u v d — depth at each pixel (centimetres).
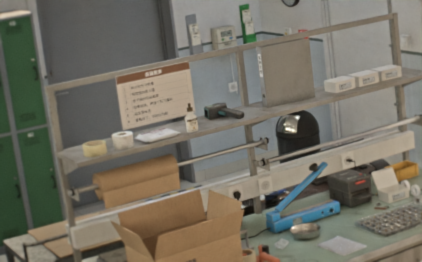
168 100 482.7
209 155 482.9
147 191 462.1
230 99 872.9
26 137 730.3
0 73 714.4
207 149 866.0
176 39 838.3
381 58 749.3
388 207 503.6
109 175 452.8
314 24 808.0
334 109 812.0
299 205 525.1
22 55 721.9
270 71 495.3
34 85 729.3
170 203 441.6
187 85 487.4
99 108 829.2
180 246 408.9
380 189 519.3
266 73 494.4
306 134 765.3
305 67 504.0
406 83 555.9
